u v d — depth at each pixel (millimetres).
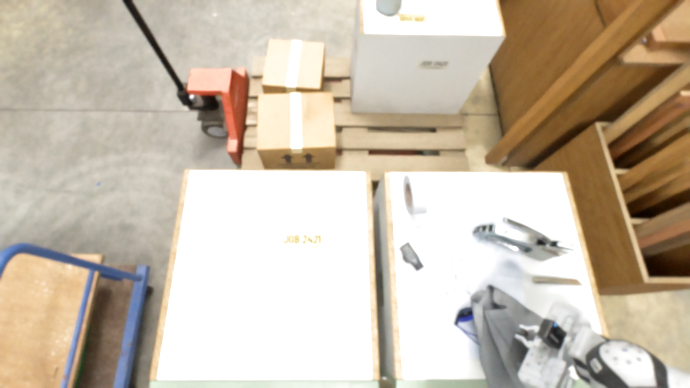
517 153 1881
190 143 2060
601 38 1183
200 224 1002
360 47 1518
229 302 928
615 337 1720
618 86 1349
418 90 1798
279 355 885
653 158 1251
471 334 893
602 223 1416
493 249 991
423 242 995
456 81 1731
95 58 2269
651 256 1618
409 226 1011
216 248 979
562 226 1020
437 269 968
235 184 1048
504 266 974
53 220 1880
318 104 1696
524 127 1667
